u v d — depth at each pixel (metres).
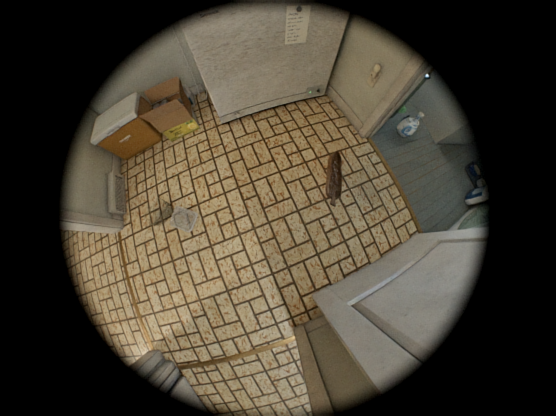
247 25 0.466
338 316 0.500
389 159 0.998
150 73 0.802
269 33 0.532
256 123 1.066
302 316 0.776
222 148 1.019
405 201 0.920
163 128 0.898
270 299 0.801
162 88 0.788
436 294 0.330
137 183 0.972
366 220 0.897
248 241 0.876
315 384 0.354
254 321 0.772
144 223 0.902
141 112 0.729
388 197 0.930
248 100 0.915
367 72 0.701
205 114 1.101
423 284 0.409
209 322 0.767
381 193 0.937
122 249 0.857
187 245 0.871
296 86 0.929
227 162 0.992
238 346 0.734
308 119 1.073
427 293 0.359
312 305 0.790
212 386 0.659
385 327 0.345
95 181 0.737
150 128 0.904
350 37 0.638
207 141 1.036
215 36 0.469
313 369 0.422
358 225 0.890
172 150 1.027
